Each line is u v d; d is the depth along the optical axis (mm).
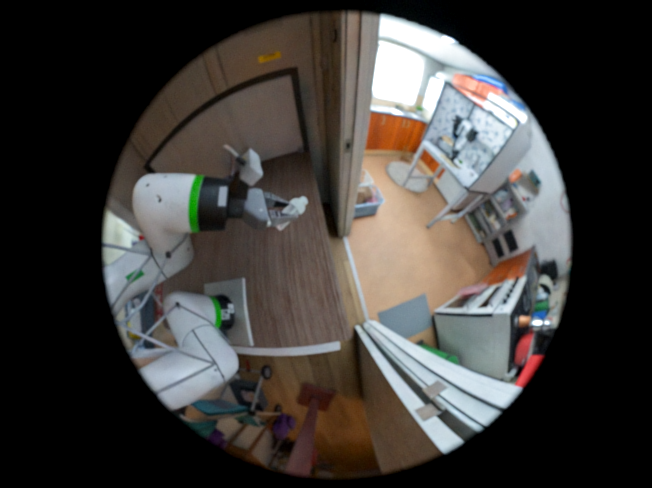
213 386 85
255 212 202
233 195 178
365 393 561
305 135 632
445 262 1293
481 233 1333
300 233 504
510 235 821
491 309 403
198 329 159
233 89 209
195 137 328
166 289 364
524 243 581
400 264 1300
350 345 1003
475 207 1299
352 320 1099
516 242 726
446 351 735
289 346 344
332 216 1527
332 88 326
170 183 73
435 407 83
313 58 229
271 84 290
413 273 1259
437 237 1424
